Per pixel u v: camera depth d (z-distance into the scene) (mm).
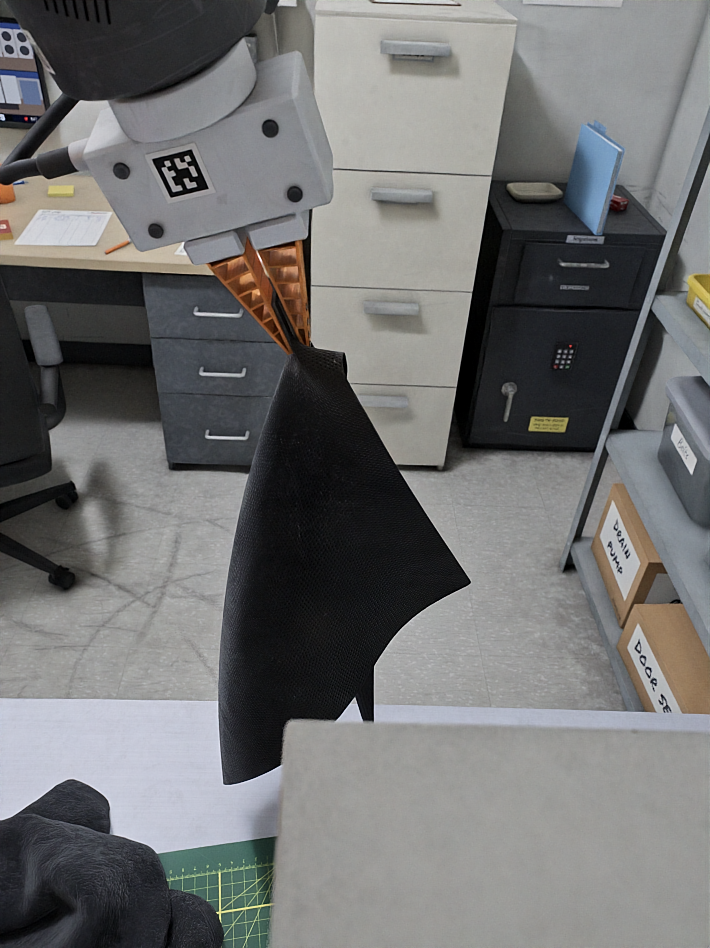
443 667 1889
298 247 318
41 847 583
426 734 142
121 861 580
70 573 2028
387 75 1770
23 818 609
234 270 335
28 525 2234
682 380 1705
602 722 746
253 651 460
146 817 650
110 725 718
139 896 574
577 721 746
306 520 418
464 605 2059
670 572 1522
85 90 241
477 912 118
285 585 434
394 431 2414
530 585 2132
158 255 2027
